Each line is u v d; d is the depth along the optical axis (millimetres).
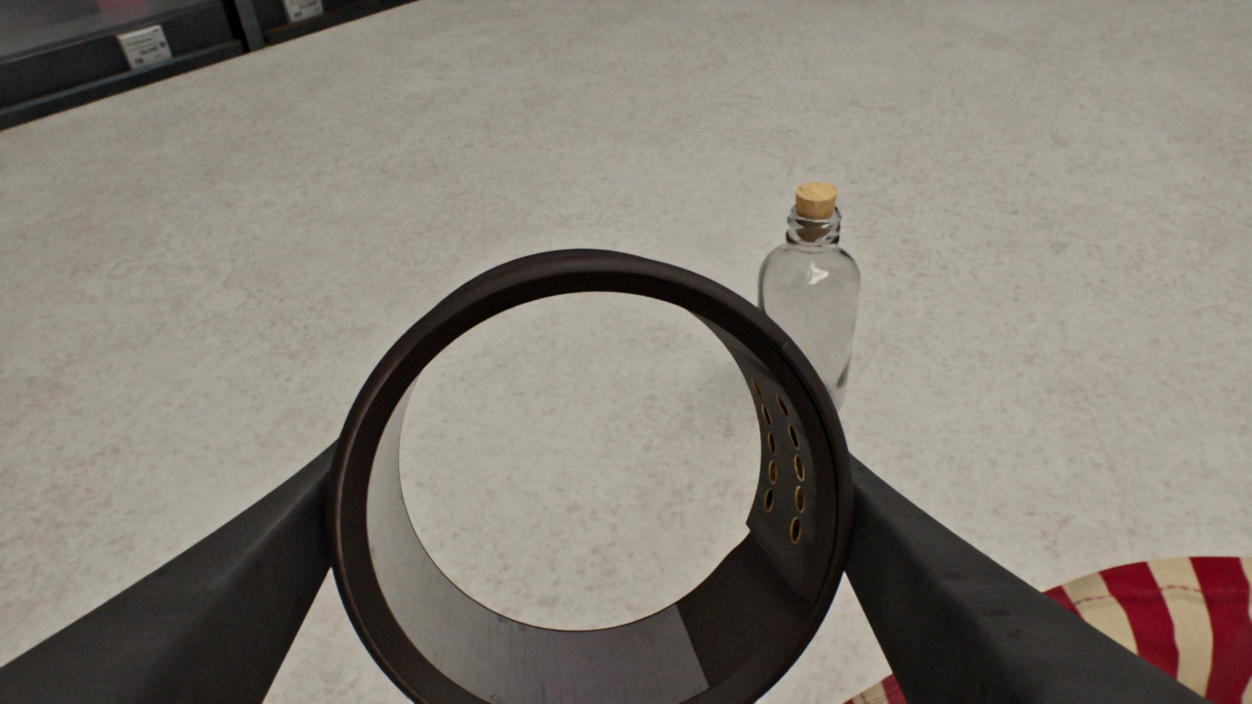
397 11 885
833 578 116
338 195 565
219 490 358
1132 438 350
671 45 753
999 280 443
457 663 121
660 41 763
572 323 436
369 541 112
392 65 757
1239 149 539
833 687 273
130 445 384
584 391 394
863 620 291
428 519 338
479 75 724
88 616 79
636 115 638
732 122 617
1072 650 75
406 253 501
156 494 358
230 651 86
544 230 512
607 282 107
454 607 136
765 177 548
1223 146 543
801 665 279
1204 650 210
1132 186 510
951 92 636
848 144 578
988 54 691
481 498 346
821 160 562
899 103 626
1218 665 211
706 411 378
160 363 431
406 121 656
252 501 352
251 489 357
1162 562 221
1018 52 690
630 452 361
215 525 343
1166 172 521
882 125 598
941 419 365
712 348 413
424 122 652
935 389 380
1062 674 72
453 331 107
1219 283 429
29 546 340
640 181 554
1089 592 221
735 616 130
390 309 456
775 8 817
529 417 382
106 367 431
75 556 335
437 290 468
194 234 535
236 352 434
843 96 642
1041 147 557
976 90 636
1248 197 492
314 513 112
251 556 93
